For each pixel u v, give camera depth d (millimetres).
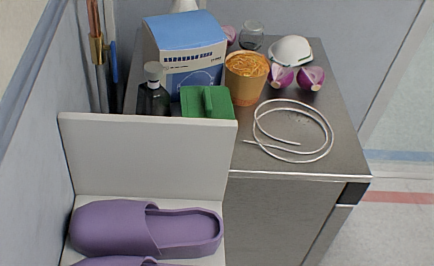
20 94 524
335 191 950
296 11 1378
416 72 2714
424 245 1834
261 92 1092
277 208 1005
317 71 1077
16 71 517
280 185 938
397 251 1808
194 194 858
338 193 955
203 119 720
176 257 770
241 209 1012
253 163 922
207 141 740
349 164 932
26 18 549
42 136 640
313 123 1019
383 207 1965
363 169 923
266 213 1022
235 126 712
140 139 741
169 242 763
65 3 710
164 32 951
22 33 538
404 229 1886
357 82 1588
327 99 1083
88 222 740
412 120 2393
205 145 748
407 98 2527
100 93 935
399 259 1782
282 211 1014
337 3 1354
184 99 952
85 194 867
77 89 858
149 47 1001
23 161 563
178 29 961
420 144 2262
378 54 1493
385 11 1370
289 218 1036
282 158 929
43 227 667
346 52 1490
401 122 2377
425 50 2896
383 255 1792
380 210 1953
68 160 788
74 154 775
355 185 935
